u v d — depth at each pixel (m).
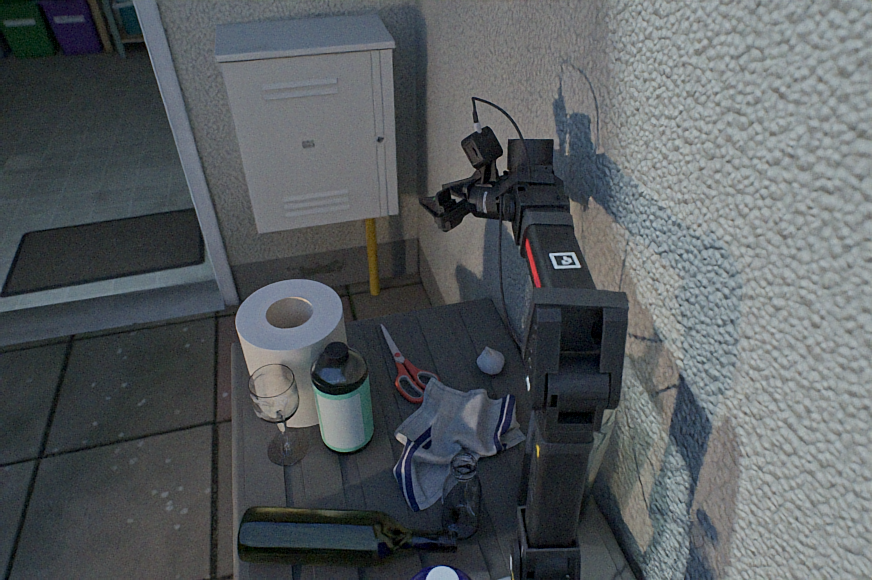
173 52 1.539
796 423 0.532
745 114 0.531
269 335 0.912
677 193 0.644
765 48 0.498
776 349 0.541
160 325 2.006
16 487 1.539
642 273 0.737
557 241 0.651
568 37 0.821
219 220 1.877
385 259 2.155
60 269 2.214
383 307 2.078
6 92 3.474
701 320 0.640
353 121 1.542
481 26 1.145
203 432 1.674
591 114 0.794
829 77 0.445
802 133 0.476
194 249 2.316
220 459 1.610
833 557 0.516
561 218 0.683
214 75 1.601
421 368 1.118
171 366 1.862
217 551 1.420
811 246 0.485
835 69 0.439
